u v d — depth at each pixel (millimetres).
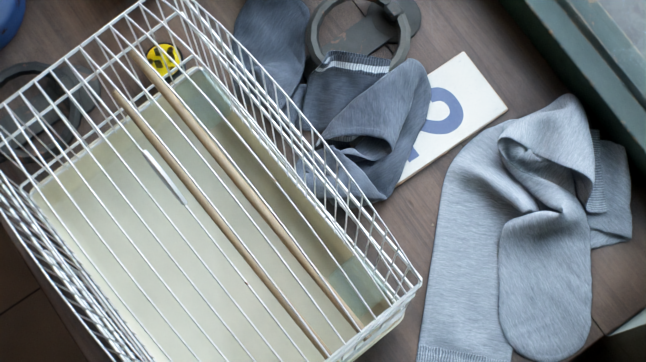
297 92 1000
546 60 1027
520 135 977
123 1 1042
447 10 1041
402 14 1013
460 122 1006
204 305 968
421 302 972
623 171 985
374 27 1030
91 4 1041
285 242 809
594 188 991
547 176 989
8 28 1012
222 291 971
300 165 986
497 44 1033
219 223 863
